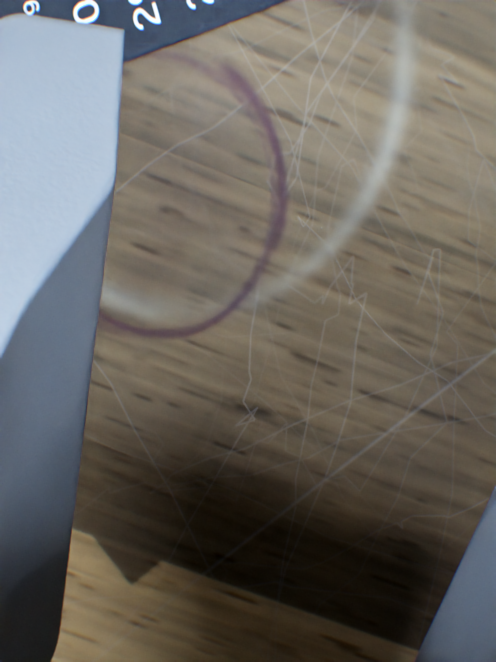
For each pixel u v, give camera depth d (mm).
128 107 219
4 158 125
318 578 249
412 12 214
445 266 228
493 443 239
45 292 117
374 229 226
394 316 231
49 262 116
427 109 219
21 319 112
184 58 216
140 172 223
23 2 212
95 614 252
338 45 215
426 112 219
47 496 144
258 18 214
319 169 222
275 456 240
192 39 215
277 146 221
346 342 233
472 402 237
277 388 236
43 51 139
